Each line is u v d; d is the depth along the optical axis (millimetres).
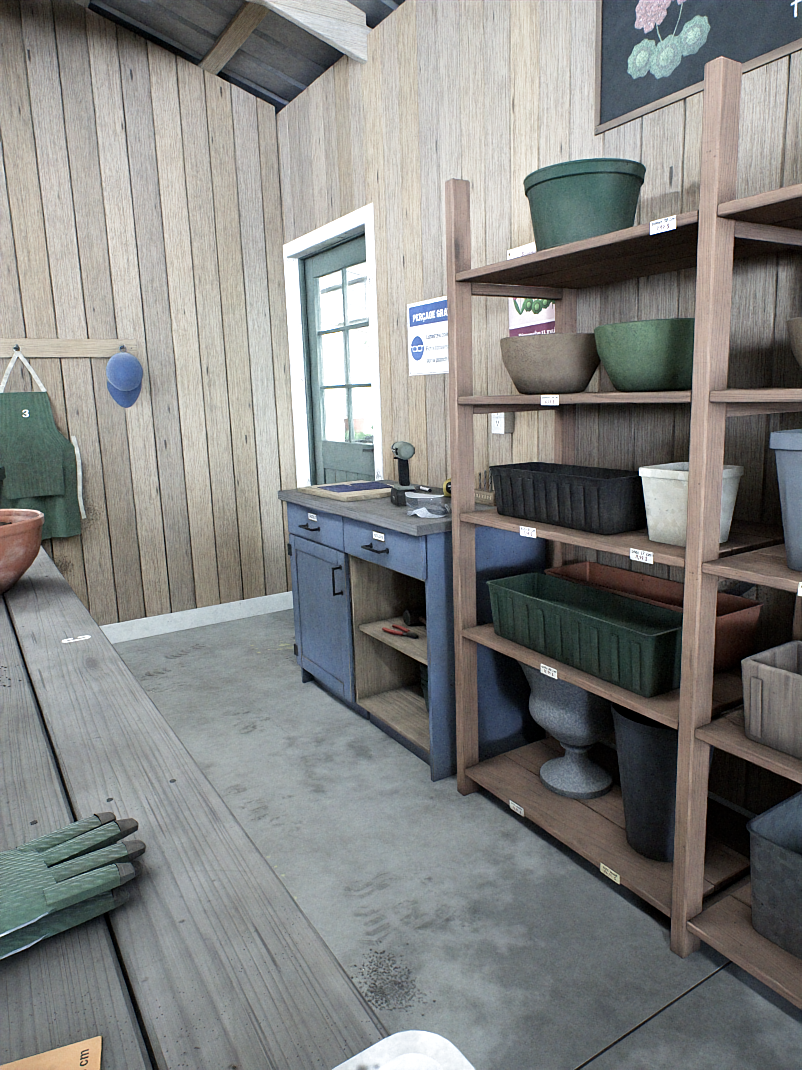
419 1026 1487
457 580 2201
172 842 630
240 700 3122
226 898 557
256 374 4134
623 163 1708
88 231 3584
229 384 4060
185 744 2740
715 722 1557
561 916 1783
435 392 3033
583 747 2150
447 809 2256
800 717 1370
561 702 2042
